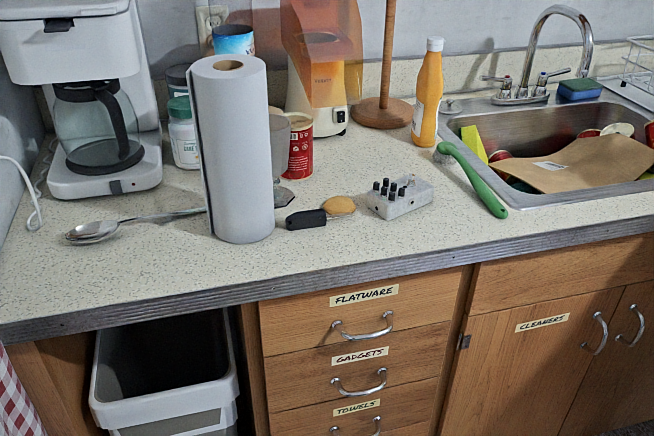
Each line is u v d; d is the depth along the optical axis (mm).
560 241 907
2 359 589
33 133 1090
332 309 896
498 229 891
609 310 1122
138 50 883
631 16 1434
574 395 1297
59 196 936
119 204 943
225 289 770
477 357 1092
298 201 956
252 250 838
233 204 804
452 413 1193
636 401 1408
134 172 957
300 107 1120
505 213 909
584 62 1099
